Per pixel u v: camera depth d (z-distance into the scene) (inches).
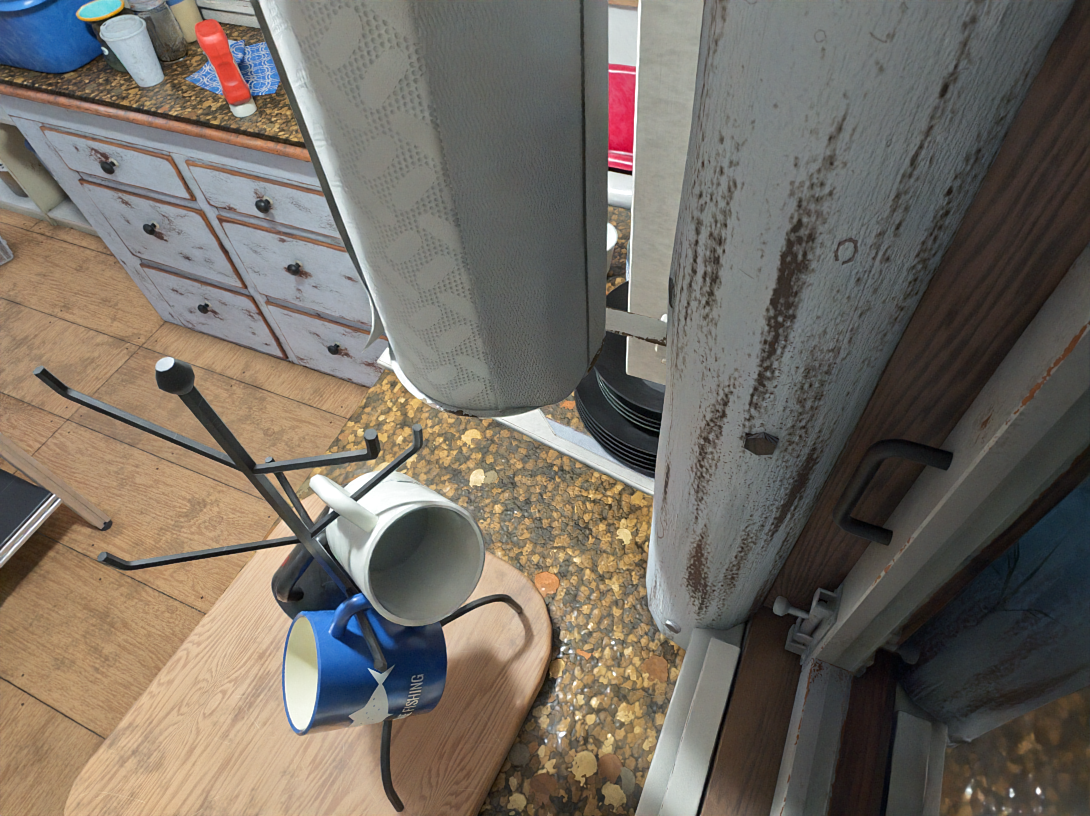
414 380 16.37
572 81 10.73
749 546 19.17
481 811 24.55
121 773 25.26
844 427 14.83
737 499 17.15
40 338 93.10
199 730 25.95
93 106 59.23
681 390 15.99
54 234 106.82
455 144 10.40
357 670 18.12
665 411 18.46
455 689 26.13
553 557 30.12
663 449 19.42
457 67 9.47
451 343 14.25
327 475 33.57
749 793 21.21
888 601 17.09
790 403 13.77
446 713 25.65
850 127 9.09
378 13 8.93
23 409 85.67
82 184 72.83
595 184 13.02
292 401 83.16
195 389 12.12
